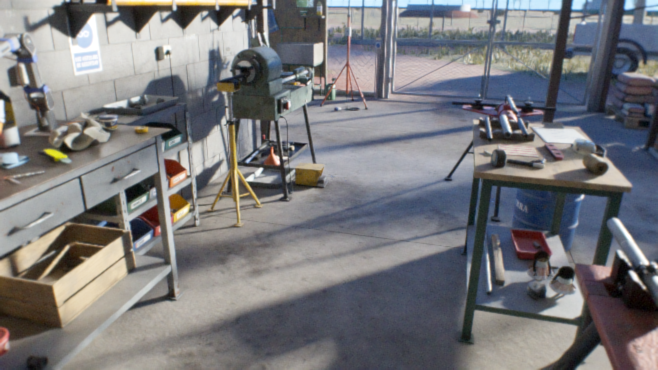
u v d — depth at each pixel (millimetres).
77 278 1954
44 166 1675
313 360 2029
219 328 2223
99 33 2636
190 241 3038
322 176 4049
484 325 2262
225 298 2452
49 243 2240
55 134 1807
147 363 1997
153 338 2148
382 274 2689
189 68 3554
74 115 2526
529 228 2933
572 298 2128
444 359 2041
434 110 6954
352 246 2999
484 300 2110
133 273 2292
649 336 793
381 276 2669
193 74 3616
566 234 2888
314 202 3661
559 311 2035
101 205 2589
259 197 3745
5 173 1602
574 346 896
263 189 3908
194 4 3263
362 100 7626
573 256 2899
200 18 3629
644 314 851
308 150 4969
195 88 3664
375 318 2308
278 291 2518
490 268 2371
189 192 3740
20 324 1910
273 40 7909
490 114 3626
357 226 3271
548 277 2228
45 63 2311
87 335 1855
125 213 2504
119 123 2379
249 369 1973
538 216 2874
